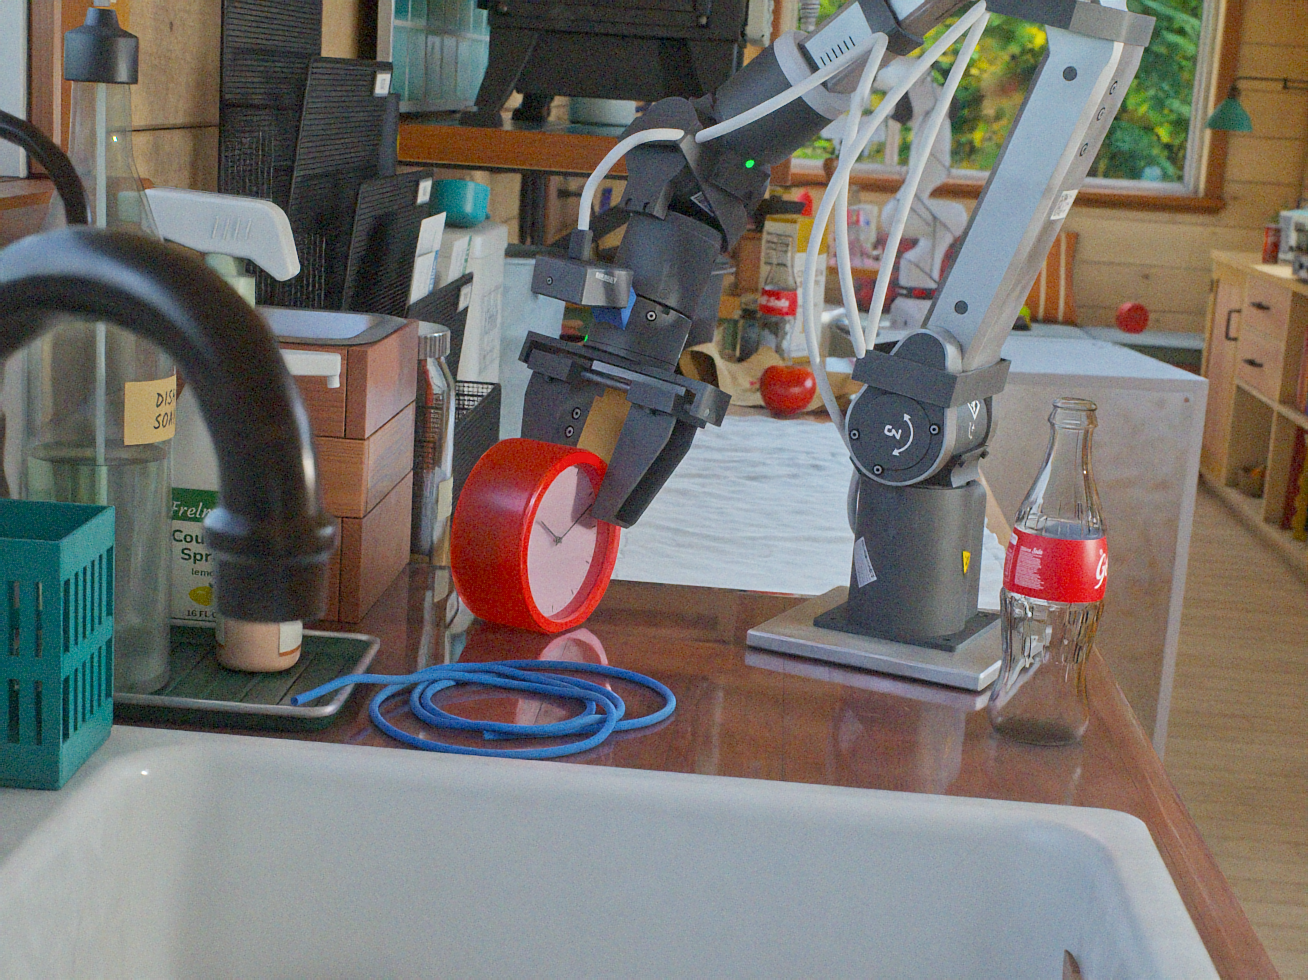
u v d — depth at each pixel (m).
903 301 5.844
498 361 1.935
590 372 1.230
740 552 1.575
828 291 7.678
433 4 2.108
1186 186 7.604
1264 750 4.076
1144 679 3.087
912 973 0.907
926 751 1.011
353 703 1.029
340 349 1.146
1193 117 7.552
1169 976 0.740
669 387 1.184
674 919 0.912
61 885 0.818
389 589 1.258
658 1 1.980
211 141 1.463
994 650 1.165
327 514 0.451
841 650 1.150
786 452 2.019
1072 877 0.877
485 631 1.177
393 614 1.201
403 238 1.646
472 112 1.983
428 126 1.957
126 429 0.964
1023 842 0.894
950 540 1.166
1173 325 7.604
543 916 0.916
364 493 1.165
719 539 1.611
